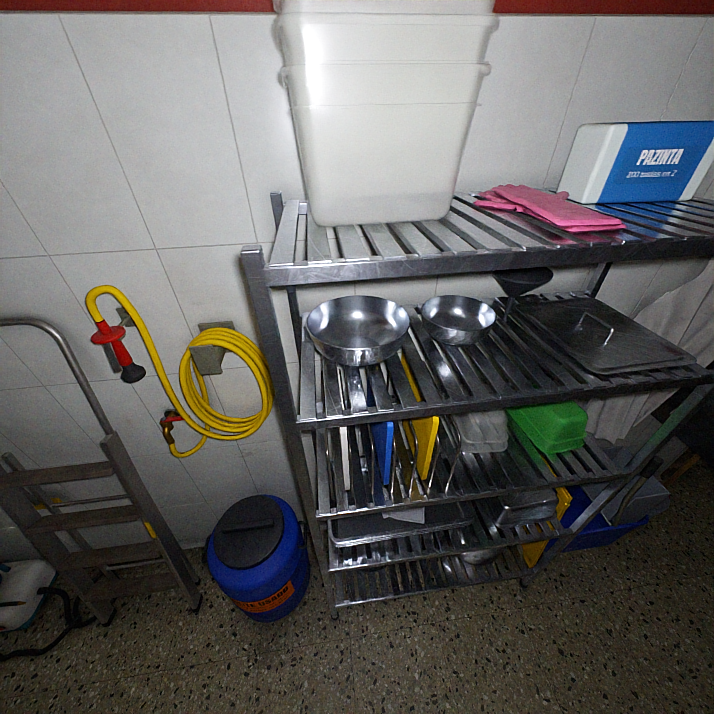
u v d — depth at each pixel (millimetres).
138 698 1242
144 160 655
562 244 428
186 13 539
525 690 1238
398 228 509
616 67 662
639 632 1369
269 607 1276
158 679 1284
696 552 1613
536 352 724
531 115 695
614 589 1495
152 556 1218
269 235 779
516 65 639
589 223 457
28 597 1378
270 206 739
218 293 855
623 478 913
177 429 1156
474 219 550
